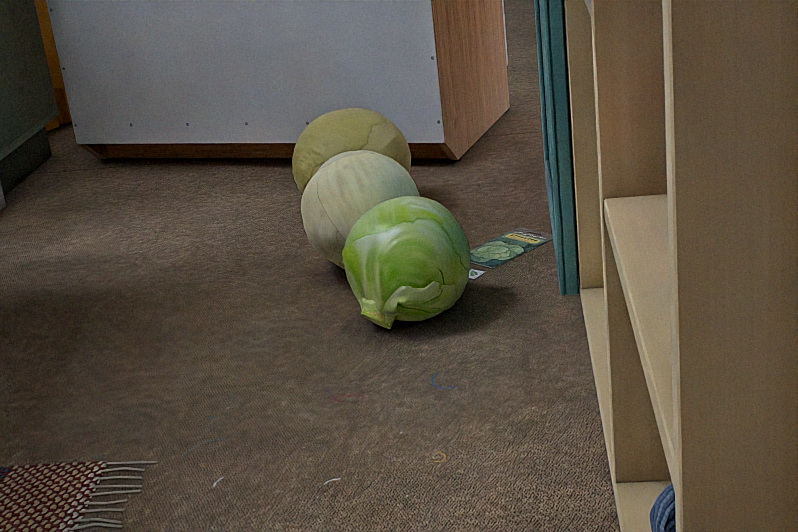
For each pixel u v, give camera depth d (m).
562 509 1.162
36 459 1.365
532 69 2.917
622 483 1.031
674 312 0.511
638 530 0.965
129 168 2.468
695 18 0.462
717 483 0.538
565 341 1.504
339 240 1.707
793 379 0.516
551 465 1.238
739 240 0.494
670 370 0.660
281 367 1.521
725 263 0.498
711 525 0.546
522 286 1.681
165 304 1.758
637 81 0.900
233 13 2.229
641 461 1.022
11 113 2.383
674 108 0.475
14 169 2.426
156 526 1.210
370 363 1.504
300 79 2.234
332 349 1.554
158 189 2.306
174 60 2.310
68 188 2.378
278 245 1.942
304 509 1.210
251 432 1.371
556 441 1.282
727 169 0.483
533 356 1.475
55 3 2.352
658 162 0.923
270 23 2.211
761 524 0.544
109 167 2.491
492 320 1.586
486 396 1.392
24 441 1.408
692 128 0.478
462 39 2.261
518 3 3.788
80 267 1.944
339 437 1.339
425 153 2.289
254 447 1.338
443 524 1.160
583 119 1.348
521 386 1.405
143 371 1.553
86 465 1.337
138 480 1.298
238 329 1.646
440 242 1.523
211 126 2.339
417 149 2.291
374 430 1.345
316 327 1.625
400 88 2.173
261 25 2.219
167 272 1.881
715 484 0.538
